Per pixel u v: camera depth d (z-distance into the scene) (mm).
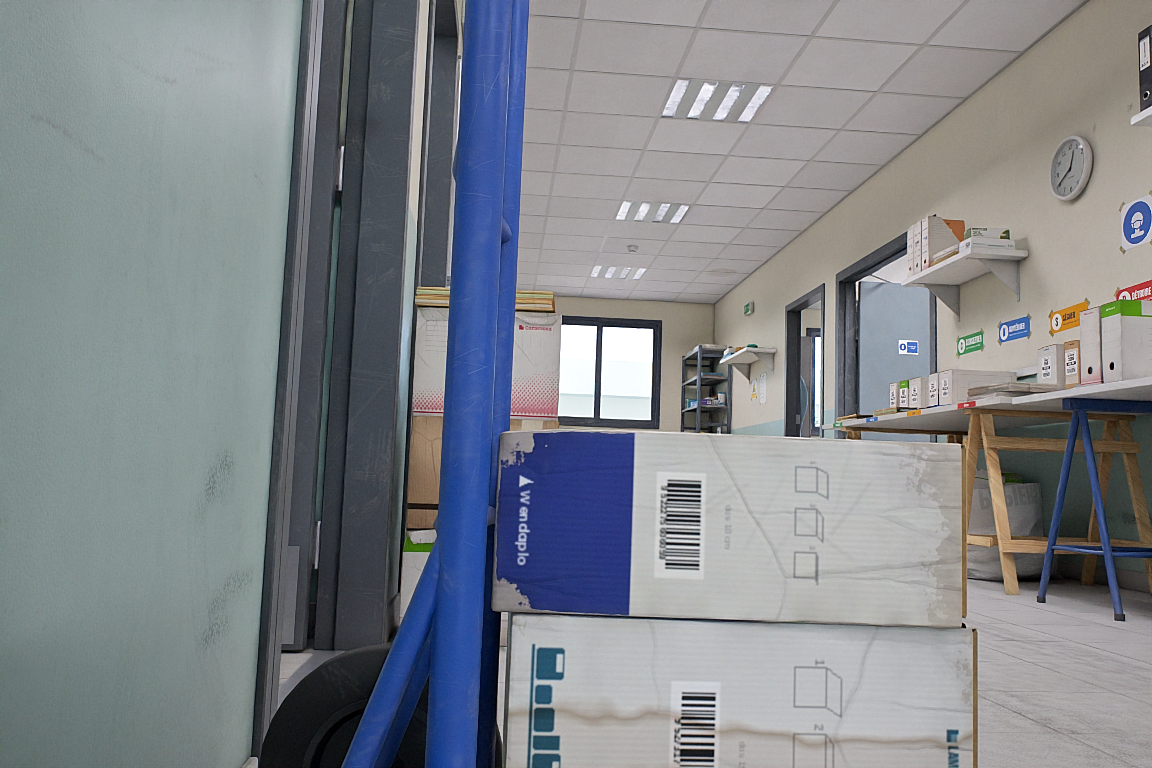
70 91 519
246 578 927
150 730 683
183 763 761
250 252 891
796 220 8156
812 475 506
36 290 491
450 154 3509
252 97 875
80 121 532
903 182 6370
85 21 533
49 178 500
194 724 784
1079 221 4373
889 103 5623
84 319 548
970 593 3547
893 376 7396
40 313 496
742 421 10388
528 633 493
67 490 536
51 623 524
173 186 682
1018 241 4892
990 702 1706
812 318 12149
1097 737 1482
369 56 2110
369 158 2073
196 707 788
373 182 2068
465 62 511
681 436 509
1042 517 4165
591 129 6206
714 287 11052
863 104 5650
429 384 2165
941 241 5332
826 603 500
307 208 1080
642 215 8185
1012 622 2783
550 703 491
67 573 541
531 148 6605
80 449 550
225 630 863
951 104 5605
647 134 6261
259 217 917
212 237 776
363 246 2052
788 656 503
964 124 5538
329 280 2040
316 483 1994
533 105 5841
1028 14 4525
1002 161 5088
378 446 2012
